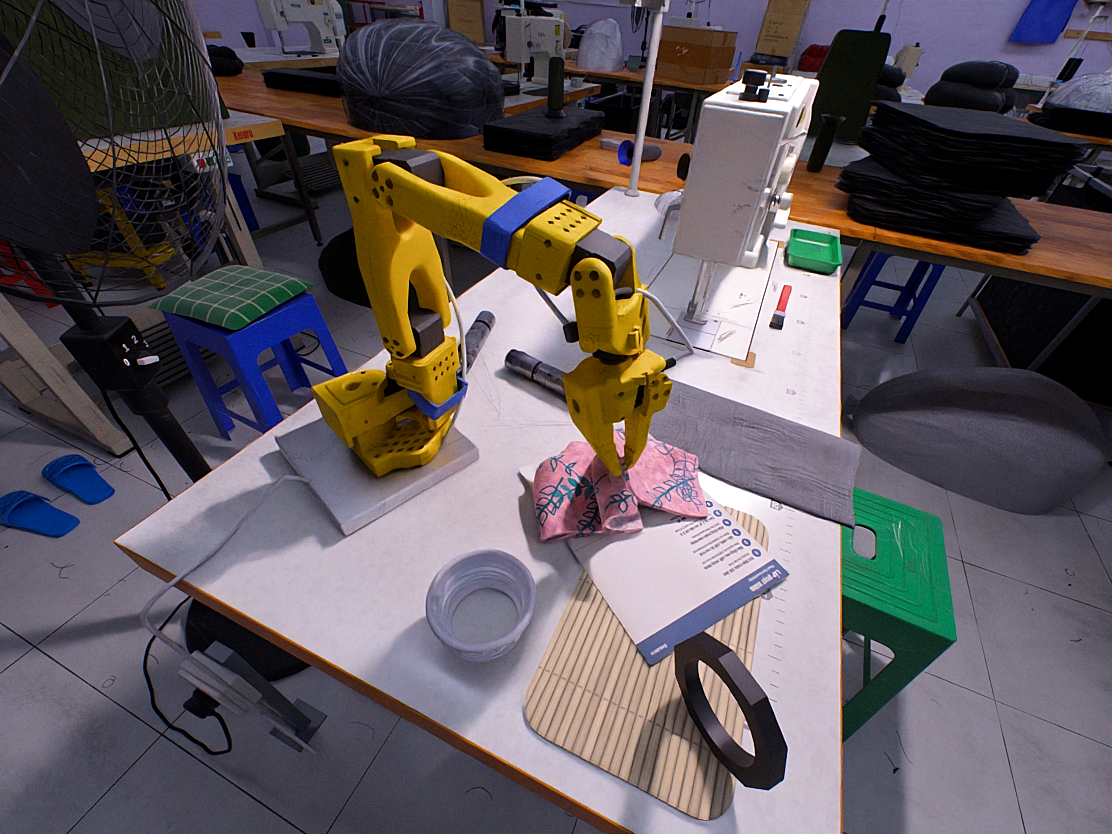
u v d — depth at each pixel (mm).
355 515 379
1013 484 1420
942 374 1544
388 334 344
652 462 444
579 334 280
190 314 1130
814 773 284
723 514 422
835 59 1732
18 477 1314
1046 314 1804
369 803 845
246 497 405
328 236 2695
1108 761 978
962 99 2696
